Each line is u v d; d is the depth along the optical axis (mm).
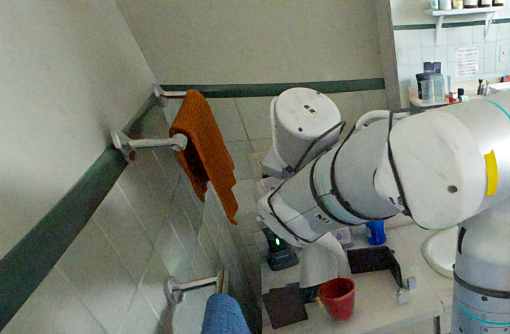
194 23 983
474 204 313
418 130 293
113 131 636
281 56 1068
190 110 795
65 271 439
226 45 1020
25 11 566
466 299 444
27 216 426
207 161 755
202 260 876
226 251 1114
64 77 588
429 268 1203
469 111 317
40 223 434
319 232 605
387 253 1161
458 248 428
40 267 406
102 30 790
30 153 462
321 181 470
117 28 876
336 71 1131
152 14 956
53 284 418
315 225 565
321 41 1086
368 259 1169
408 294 1061
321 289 991
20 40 528
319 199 489
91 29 743
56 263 431
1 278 367
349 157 410
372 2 1093
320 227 568
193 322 732
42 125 499
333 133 651
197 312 764
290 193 555
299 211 552
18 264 386
